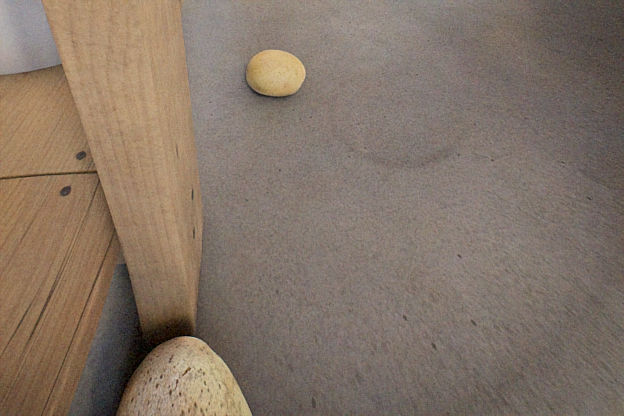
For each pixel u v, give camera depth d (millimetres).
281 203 370
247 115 475
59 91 328
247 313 294
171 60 206
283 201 372
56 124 294
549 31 641
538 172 406
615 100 505
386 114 474
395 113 475
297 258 326
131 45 150
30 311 194
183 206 236
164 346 245
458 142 434
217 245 336
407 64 564
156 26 171
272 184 389
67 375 177
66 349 182
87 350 192
